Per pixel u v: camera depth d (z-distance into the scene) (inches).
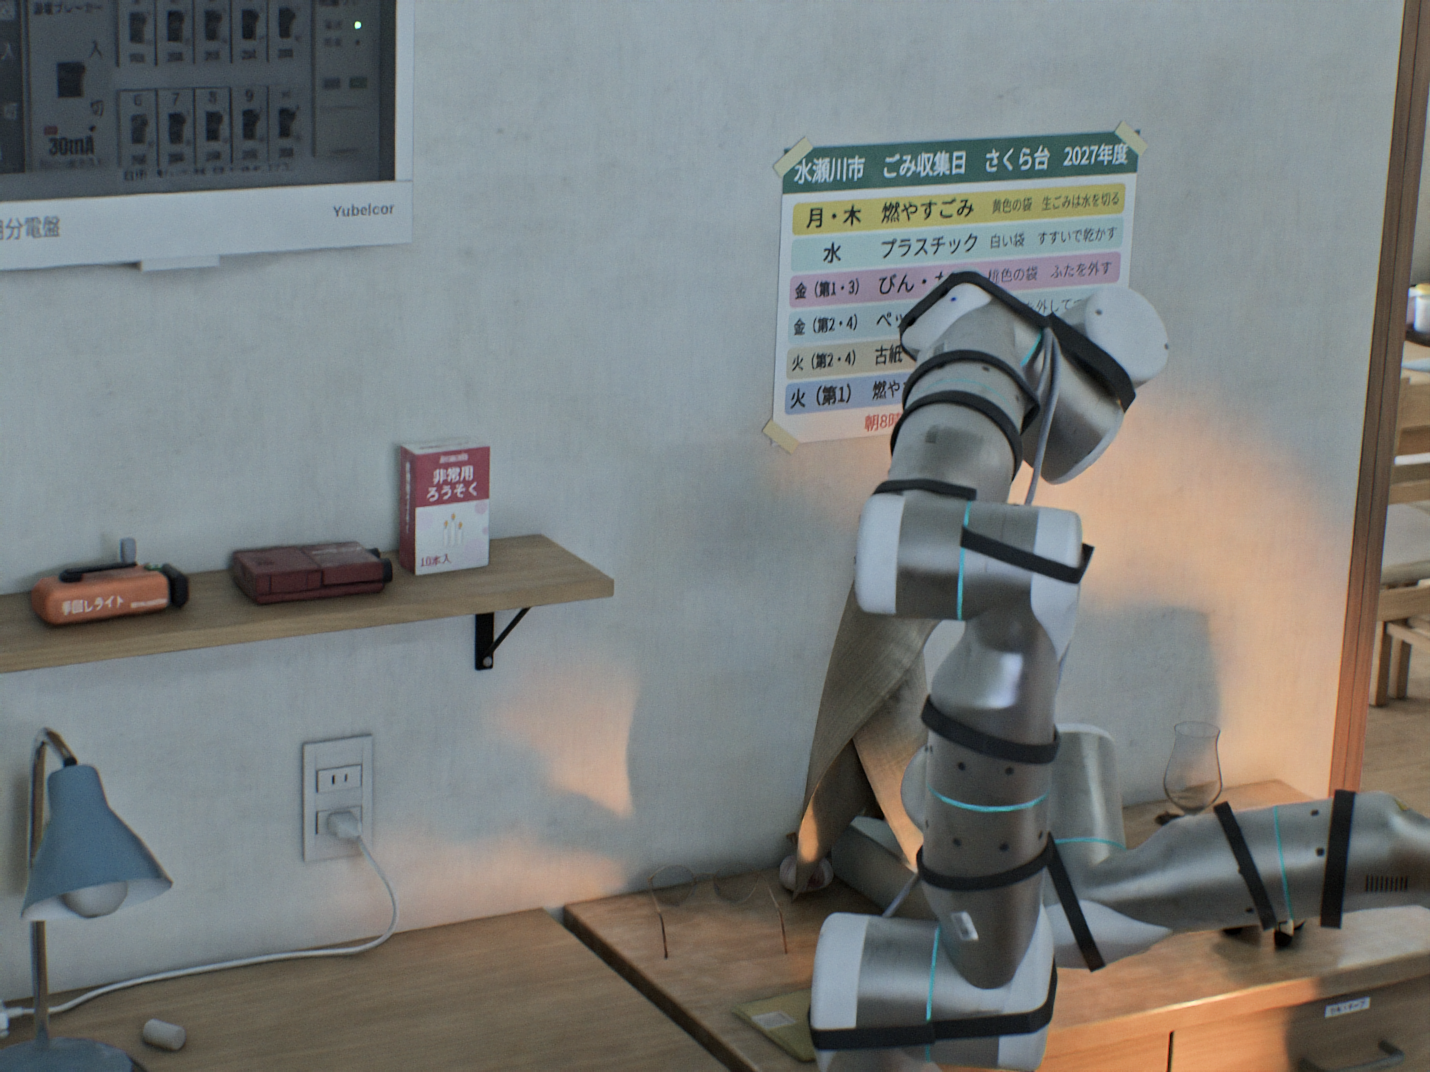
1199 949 129.53
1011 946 103.41
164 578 114.43
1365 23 139.82
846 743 127.00
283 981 123.24
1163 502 141.56
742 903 132.39
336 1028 119.36
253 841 124.02
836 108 127.89
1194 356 140.19
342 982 123.35
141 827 121.52
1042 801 102.32
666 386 127.54
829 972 104.71
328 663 123.52
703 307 127.38
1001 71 131.25
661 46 123.32
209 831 122.97
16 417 114.72
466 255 121.68
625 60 122.73
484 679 127.10
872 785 128.81
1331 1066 131.09
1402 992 131.94
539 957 126.33
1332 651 148.90
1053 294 135.52
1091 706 142.71
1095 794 112.20
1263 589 145.80
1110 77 133.98
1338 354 144.19
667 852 133.66
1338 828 108.78
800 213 128.34
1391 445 147.11
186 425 117.99
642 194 124.66
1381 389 145.94
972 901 102.68
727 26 124.49
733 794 134.50
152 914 122.74
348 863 126.34
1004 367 108.81
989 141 131.84
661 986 124.14
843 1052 105.47
